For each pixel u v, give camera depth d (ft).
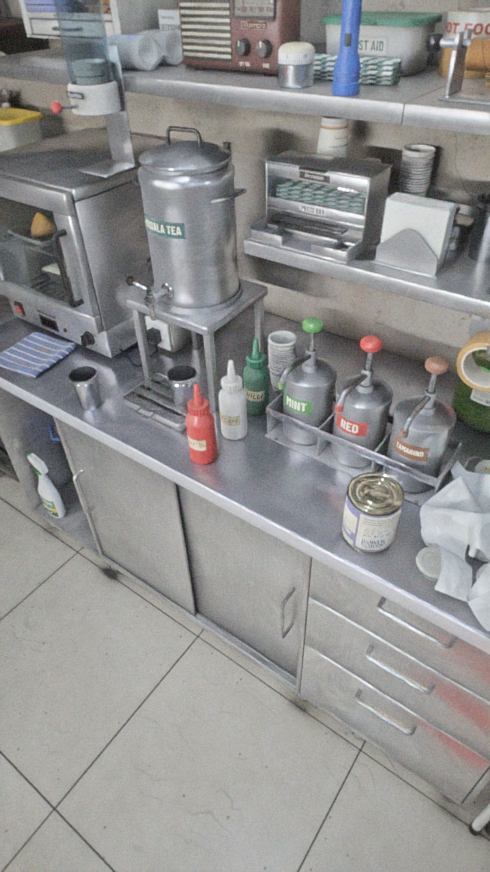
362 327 5.104
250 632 5.235
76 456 5.214
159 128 5.220
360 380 3.463
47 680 5.626
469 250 3.492
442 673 3.547
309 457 4.014
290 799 4.777
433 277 3.292
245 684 5.543
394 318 4.851
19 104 6.183
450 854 4.458
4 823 4.697
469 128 2.643
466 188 3.918
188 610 5.711
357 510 3.160
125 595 6.358
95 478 5.236
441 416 3.412
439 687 3.658
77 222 4.126
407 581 3.201
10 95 6.189
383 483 3.286
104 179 4.177
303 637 4.444
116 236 4.474
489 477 3.586
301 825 4.632
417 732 4.180
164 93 3.551
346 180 3.370
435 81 3.193
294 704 5.388
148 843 4.564
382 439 3.804
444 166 3.924
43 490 6.533
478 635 2.959
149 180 3.520
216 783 4.884
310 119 4.310
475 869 4.381
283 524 3.546
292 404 3.882
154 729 5.240
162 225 3.671
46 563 6.726
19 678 5.649
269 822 4.654
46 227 4.946
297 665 4.812
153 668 5.693
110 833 4.623
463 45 2.702
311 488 3.780
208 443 3.858
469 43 2.683
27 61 4.314
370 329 5.064
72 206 4.038
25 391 4.742
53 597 6.362
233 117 4.696
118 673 5.662
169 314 4.053
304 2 3.873
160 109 5.094
